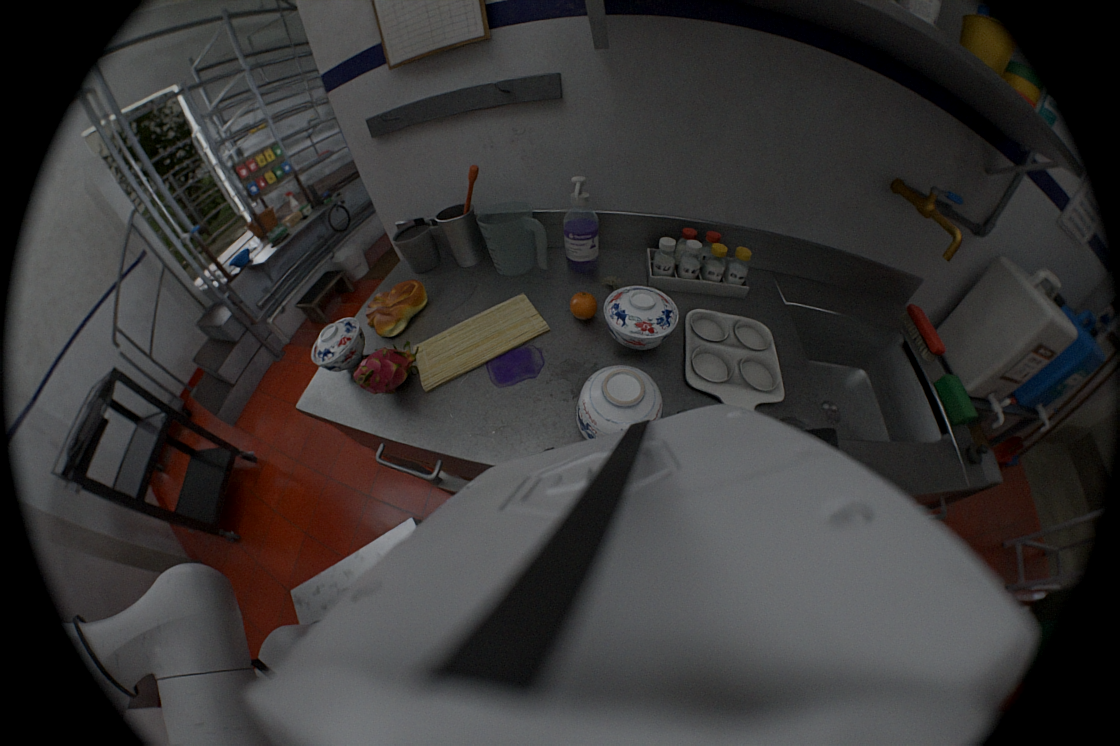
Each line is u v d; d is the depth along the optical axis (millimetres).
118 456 846
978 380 326
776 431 51
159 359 1359
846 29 149
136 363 1106
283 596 839
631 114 414
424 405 447
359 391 474
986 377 302
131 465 547
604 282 580
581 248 558
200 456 1092
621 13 266
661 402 349
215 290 1190
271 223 1774
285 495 1160
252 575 870
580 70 361
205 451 1115
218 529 868
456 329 531
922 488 263
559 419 417
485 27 293
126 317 961
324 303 2186
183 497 910
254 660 125
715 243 492
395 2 237
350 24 263
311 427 1417
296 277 1880
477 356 485
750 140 391
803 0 128
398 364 427
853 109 262
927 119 190
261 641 671
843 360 605
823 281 561
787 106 315
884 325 475
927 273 418
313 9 212
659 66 331
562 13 279
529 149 504
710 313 493
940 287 422
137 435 660
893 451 312
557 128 460
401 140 497
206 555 874
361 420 437
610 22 283
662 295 462
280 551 974
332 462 1281
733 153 422
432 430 420
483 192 600
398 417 437
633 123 427
